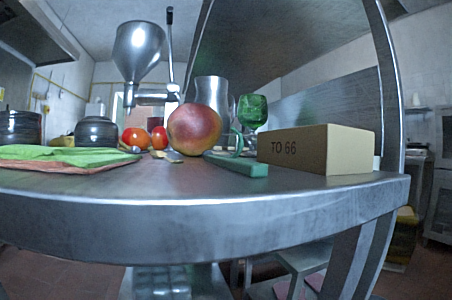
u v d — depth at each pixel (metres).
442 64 1.076
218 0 0.362
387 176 0.156
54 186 0.072
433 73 1.236
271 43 0.572
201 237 0.087
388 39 0.175
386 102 0.201
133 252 0.077
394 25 1.591
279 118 0.490
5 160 0.088
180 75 4.013
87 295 0.687
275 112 0.510
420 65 1.395
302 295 0.738
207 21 0.456
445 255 0.788
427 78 1.339
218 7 0.391
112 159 0.156
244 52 0.656
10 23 0.503
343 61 2.735
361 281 0.213
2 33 0.522
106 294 0.757
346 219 0.120
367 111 0.235
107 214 0.072
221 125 0.402
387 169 0.203
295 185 0.118
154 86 3.850
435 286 0.550
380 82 0.207
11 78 0.962
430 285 0.588
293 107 0.428
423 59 1.326
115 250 0.074
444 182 0.937
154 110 3.884
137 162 0.226
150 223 0.079
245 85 1.069
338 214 0.117
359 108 0.250
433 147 1.374
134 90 0.743
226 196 0.092
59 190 0.067
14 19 0.502
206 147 0.377
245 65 0.781
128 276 0.770
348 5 0.305
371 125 0.230
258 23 0.460
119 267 1.059
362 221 0.129
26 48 0.964
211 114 0.364
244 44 0.593
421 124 1.528
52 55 1.340
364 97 0.238
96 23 1.992
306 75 3.796
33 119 0.167
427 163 1.458
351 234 0.188
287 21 0.433
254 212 0.095
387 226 0.193
